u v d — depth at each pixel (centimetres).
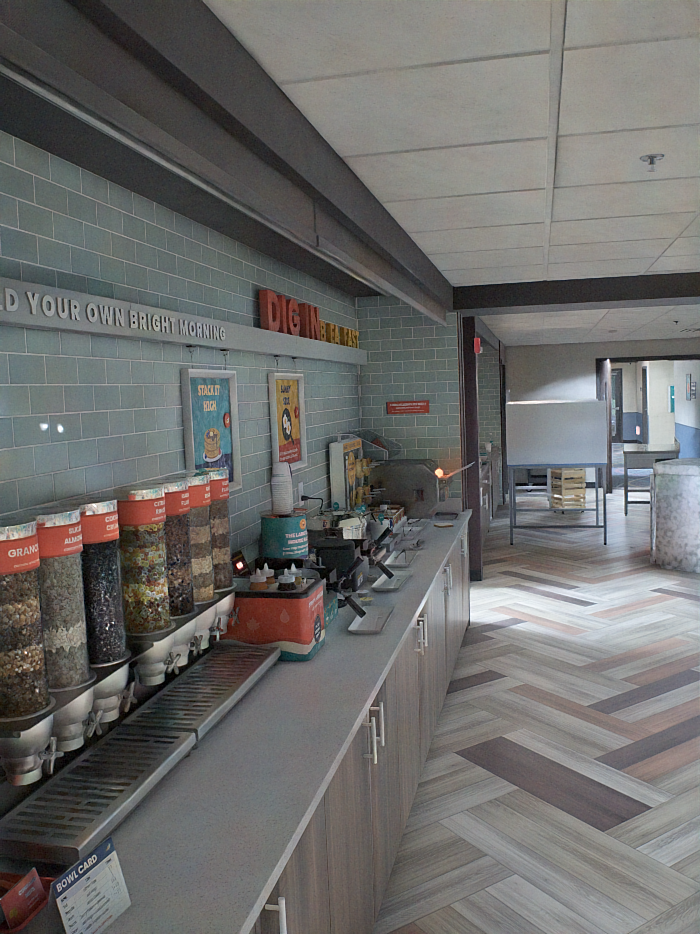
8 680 151.8
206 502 235.8
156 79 133.9
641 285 523.7
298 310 418.5
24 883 135.9
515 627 587.6
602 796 338.9
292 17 146.3
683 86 187.0
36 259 208.6
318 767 188.5
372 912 243.7
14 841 149.1
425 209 310.0
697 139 229.2
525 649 537.1
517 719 423.6
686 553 732.0
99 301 222.8
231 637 268.5
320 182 215.7
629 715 421.5
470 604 656.0
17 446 200.0
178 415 291.0
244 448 355.7
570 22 152.1
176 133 141.4
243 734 208.8
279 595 263.2
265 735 207.7
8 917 130.2
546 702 444.8
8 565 149.8
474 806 336.0
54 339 216.2
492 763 374.6
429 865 294.6
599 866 288.5
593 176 268.3
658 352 1316.4
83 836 150.4
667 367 2037.6
